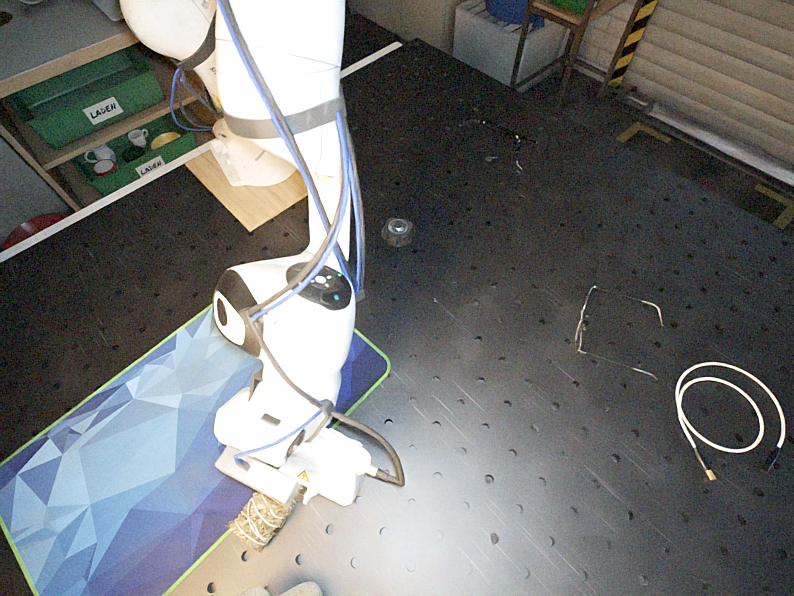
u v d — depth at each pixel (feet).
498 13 7.257
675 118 7.205
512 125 3.249
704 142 6.961
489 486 1.942
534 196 2.861
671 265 2.535
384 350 2.311
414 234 2.591
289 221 2.819
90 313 2.498
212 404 2.179
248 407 1.458
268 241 2.736
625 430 2.050
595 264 2.557
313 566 1.804
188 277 2.609
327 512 1.909
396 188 2.943
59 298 2.561
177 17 1.957
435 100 3.442
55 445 2.098
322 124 1.268
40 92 4.789
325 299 1.311
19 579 1.815
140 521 1.909
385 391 2.192
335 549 1.833
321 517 1.899
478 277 2.537
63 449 2.086
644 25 6.682
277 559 1.821
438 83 3.561
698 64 6.531
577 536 1.828
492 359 2.263
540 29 7.103
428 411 2.130
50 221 5.670
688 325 2.327
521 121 3.270
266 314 1.380
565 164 3.010
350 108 3.425
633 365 2.219
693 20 6.258
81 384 2.268
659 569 1.757
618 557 1.784
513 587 1.742
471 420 2.100
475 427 2.081
